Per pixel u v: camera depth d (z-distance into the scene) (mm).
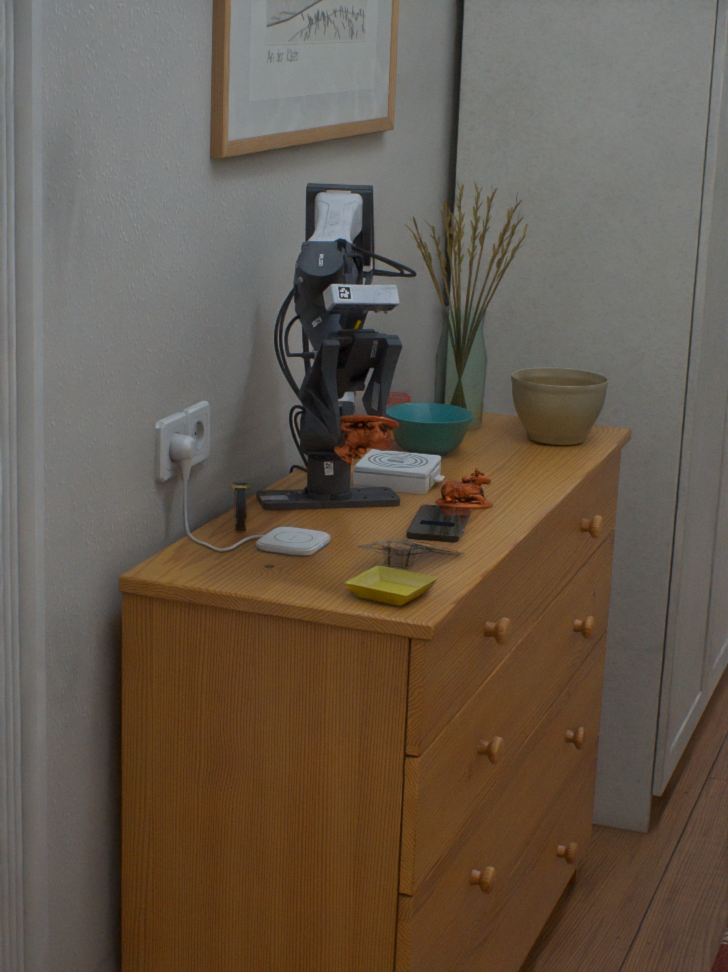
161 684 2318
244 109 2505
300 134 2697
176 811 2355
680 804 3744
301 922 2330
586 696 3160
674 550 3455
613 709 3571
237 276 2590
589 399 2998
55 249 2091
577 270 3392
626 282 3366
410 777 2230
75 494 2211
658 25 3238
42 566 2092
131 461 2344
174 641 2297
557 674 2912
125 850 2397
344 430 2229
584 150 3336
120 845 2455
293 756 2277
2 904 2129
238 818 2326
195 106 2392
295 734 2269
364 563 2377
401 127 3179
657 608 3492
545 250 3404
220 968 2390
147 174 2286
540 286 3423
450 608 2223
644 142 3295
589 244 3373
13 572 2056
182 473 2442
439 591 2277
